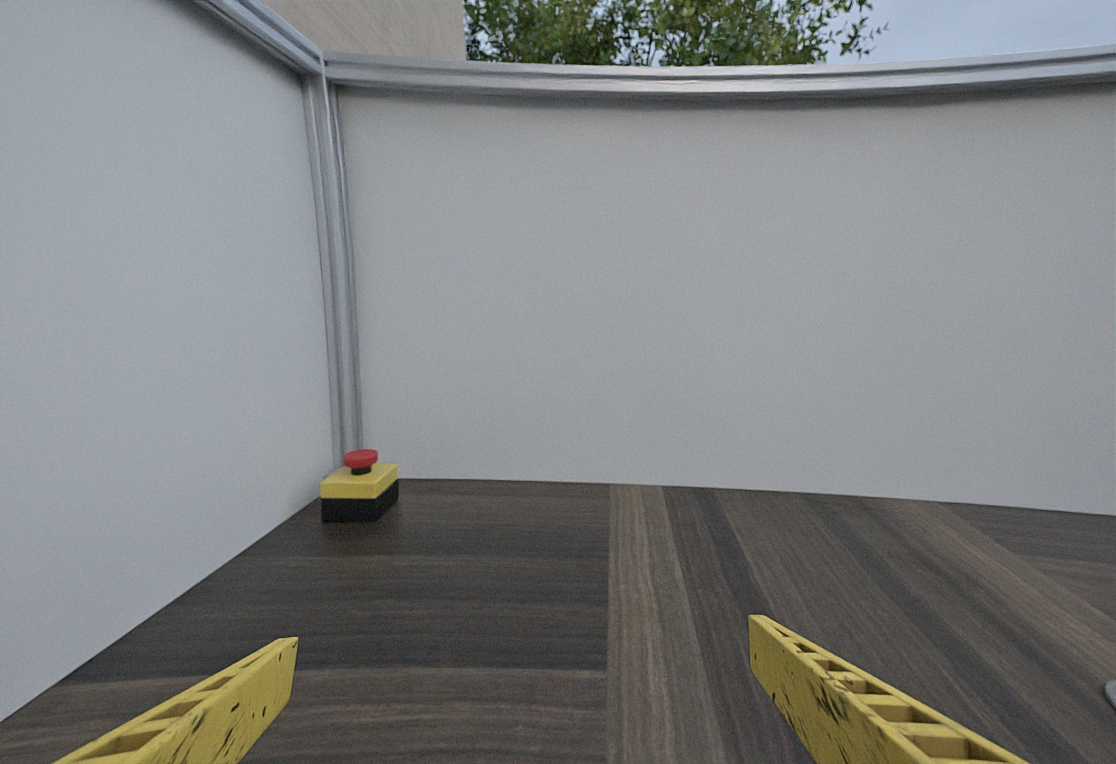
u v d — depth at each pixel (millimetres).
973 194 730
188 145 531
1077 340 759
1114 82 708
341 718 396
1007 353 764
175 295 515
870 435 789
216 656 460
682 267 754
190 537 546
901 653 478
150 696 426
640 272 757
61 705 426
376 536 643
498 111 726
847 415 785
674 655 455
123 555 483
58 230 424
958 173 726
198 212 540
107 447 461
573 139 729
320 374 744
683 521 694
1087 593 597
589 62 7920
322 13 1355
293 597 531
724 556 613
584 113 724
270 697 110
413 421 804
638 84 688
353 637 474
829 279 752
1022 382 770
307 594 535
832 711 95
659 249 751
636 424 796
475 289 767
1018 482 794
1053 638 519
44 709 424
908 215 736
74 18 444
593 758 364
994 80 681
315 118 709
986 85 691
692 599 531
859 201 734
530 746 372
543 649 457
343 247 737
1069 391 771
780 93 691
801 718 105
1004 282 748
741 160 729
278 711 114
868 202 734
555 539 638
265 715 109
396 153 739
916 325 760
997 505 801
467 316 774
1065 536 722
